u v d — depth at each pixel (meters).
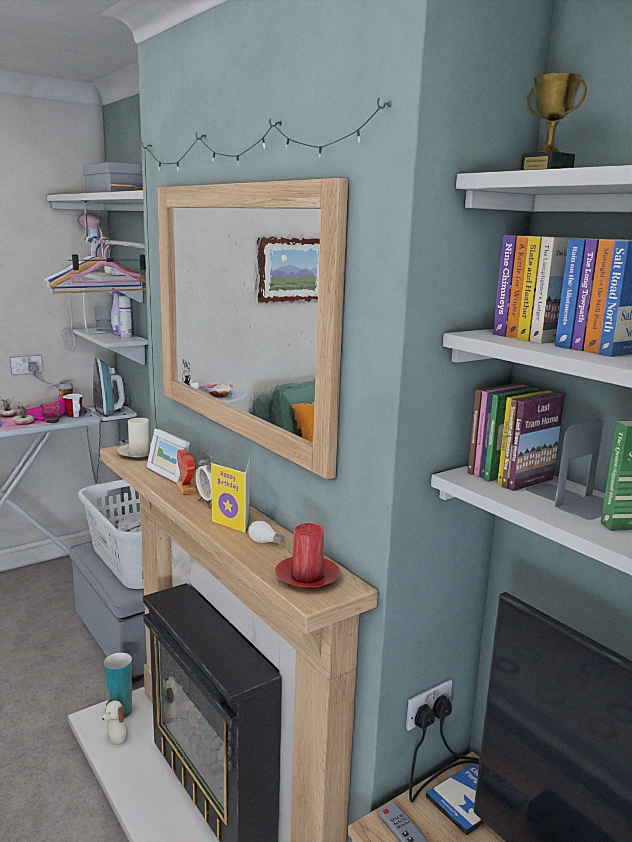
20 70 3.046
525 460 1.413
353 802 1.732
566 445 1.309
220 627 2.089
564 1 1.353
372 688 1.598
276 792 1.976
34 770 2.355
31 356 3.482
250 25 1.635
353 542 1.580
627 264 1.163
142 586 2.764
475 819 1.597
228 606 2.102
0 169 3.205
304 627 1.423
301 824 1.795
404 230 1.308
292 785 1.806
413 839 1.533
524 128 1.409
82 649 3.020
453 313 1.420
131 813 2.144
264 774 1.929
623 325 1.202
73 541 3.850
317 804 1.712
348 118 1.395
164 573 2.434
